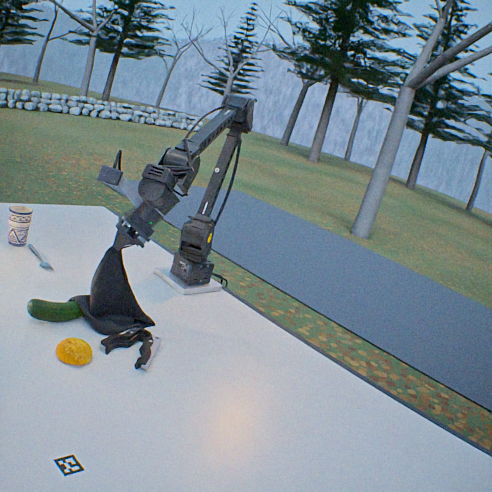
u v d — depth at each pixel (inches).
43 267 43.90
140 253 57.46
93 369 30.49
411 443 30.60
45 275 42.65
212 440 26.78
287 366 39.33
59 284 41.82
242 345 41.13
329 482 24.81
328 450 28.29
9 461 18.86
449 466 27.80
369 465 27.18
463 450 30.18
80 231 58.78
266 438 28.34
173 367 34.23
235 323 45.38
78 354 29.94
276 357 40.51
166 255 59.62
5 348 28.70
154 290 47.61
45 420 23.38
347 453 28.27
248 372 36.63
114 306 37.43
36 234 52.63
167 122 706.14
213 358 37.38
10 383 25.29
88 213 67.96
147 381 31.29
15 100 512.01
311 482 24.57
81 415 25.15
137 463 22.68
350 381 39.17
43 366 28.57
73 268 46.56
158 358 34.86
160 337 38.28
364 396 36.93
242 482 23.43
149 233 34.74
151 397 29.53
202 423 28.30
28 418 22.90
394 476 26.18
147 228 34.62
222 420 29.22
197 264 49.85
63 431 23.09
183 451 24.95
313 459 26.99
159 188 32.96
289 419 31.23
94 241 56.68
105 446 23.20
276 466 25.58
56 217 61.45
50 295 39.04
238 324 45.34
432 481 25.82
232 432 28.15
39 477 18.75
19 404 23.74
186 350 37.42
